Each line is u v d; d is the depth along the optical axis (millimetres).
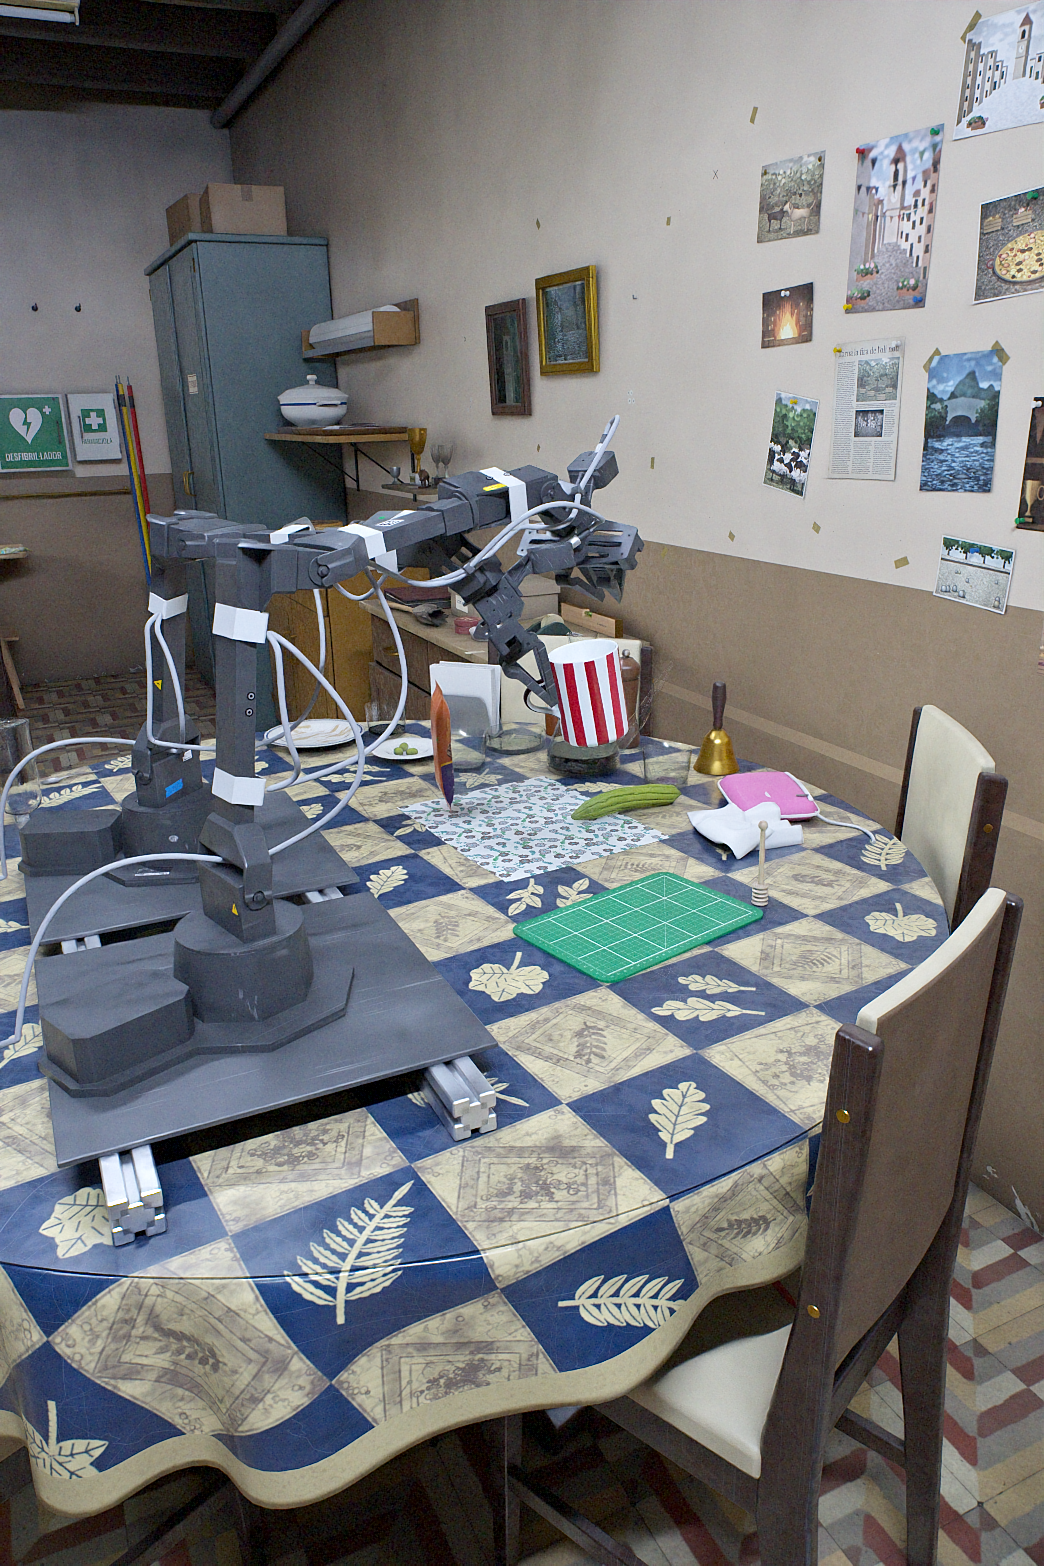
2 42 4772
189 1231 858
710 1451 1047
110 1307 815
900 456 1885
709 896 1409
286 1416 818
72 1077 961
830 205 1939
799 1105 993
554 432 2987
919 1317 1232
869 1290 978
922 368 1811
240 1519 1317
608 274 2620
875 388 1911
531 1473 1481
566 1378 878
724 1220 924
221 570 992
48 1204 891
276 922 1079
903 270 1814
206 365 4399
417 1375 862
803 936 1305
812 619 2157
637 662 1995
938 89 1696
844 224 1916
